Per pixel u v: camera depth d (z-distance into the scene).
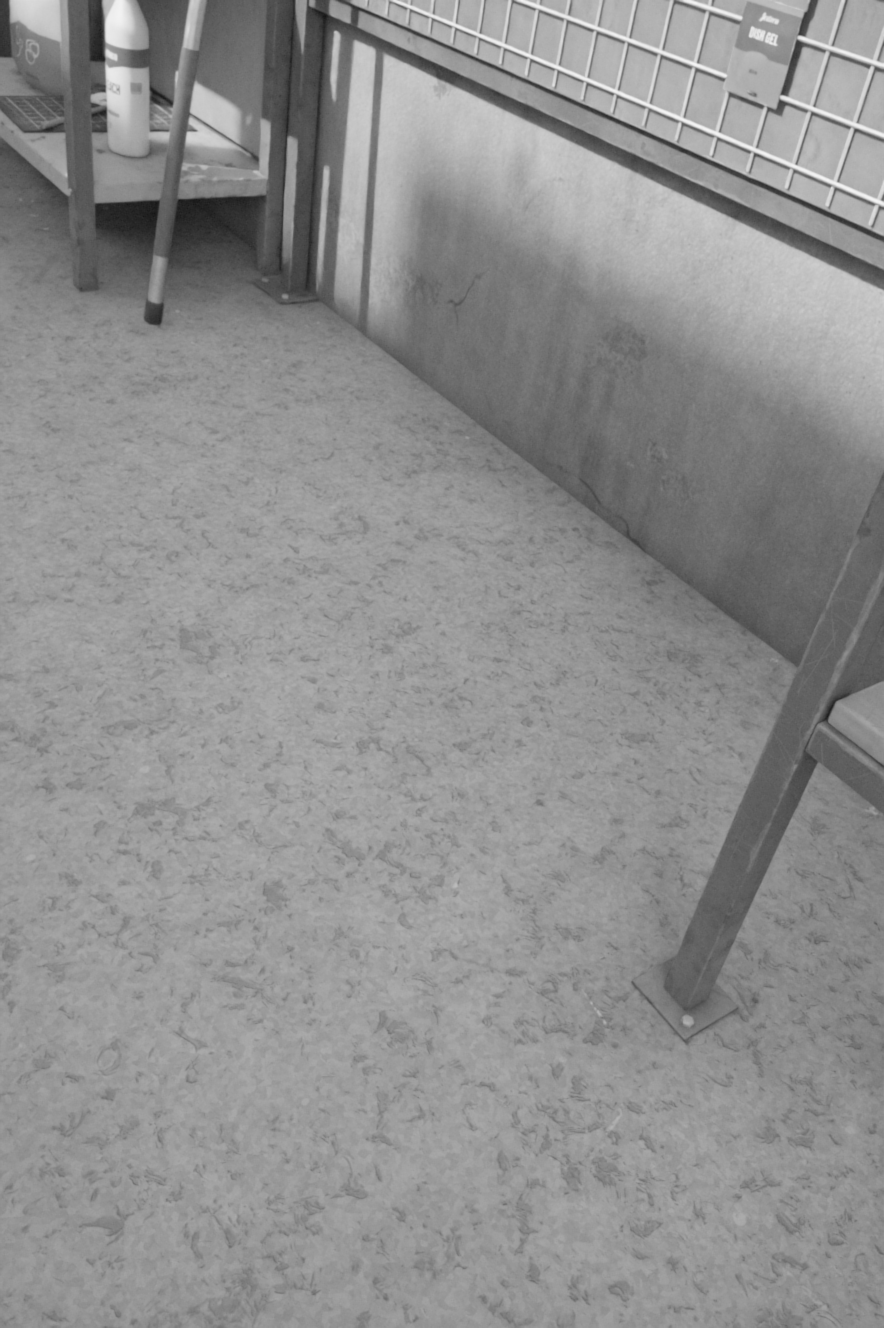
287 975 0.848
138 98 1.774
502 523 1.417
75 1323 0.645
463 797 1.023
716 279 1.215
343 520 1.367
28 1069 0.761
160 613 1.170
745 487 1.255
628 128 1.214
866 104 0.977
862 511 1.142
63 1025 0.790
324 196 1.801
